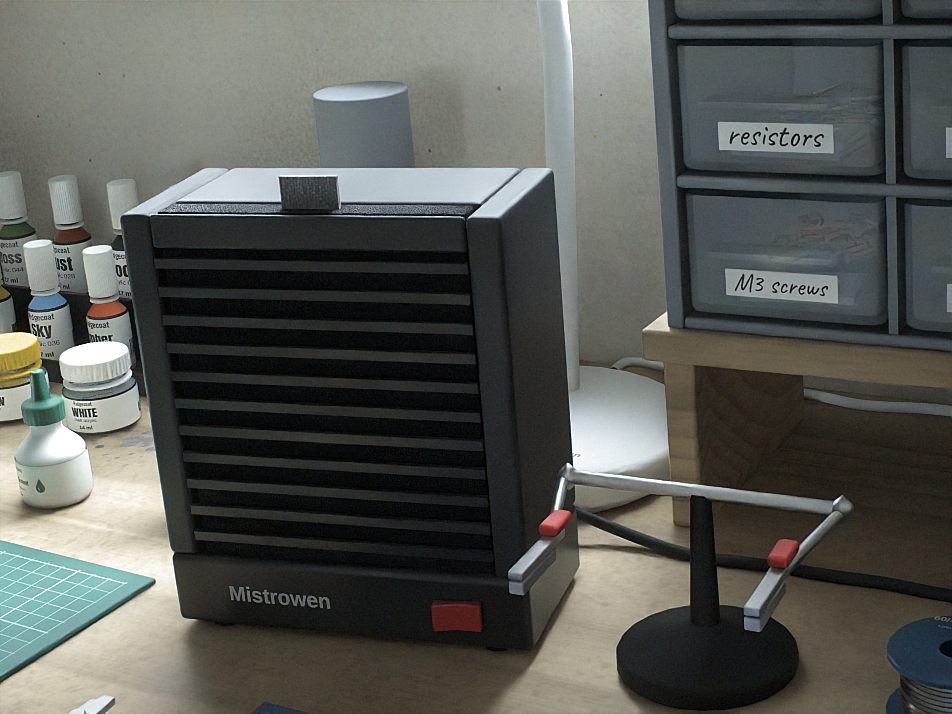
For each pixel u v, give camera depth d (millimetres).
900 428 893
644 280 1001
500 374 659
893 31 672
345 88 963
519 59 994
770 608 591
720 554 764
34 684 714
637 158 977
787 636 684
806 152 707
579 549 792
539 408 695
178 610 767
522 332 670
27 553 828
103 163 1185
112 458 941
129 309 1067
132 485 903
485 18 996
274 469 712
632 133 973
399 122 945
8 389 994
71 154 1197
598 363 1020
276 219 666
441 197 672
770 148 714
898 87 686
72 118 1185
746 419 836
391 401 684
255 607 734
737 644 671
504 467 672
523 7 981
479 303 651
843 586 738
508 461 671
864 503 813
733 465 827
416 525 694
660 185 745
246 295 682
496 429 668
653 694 661
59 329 1071
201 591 740
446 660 706
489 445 671
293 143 1096
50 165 1211
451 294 654
